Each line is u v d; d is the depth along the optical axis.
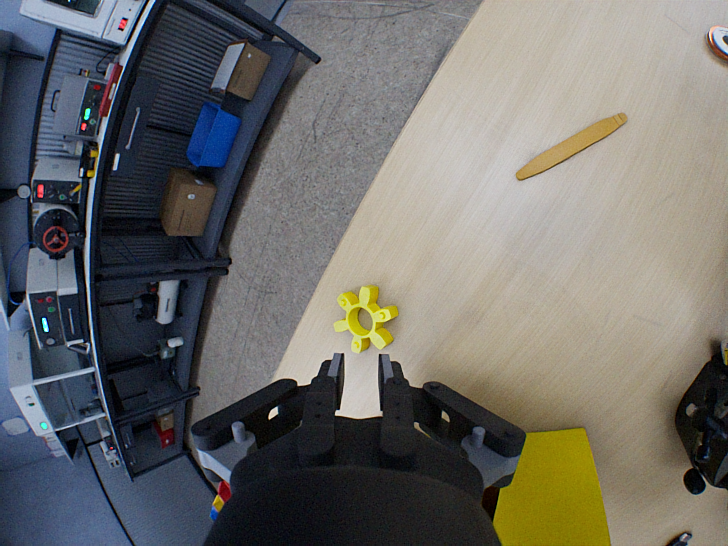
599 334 0.195
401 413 0.099
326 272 0.332
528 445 0.208
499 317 0.240
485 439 0.093
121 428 1.499
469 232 0.248
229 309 1.745
